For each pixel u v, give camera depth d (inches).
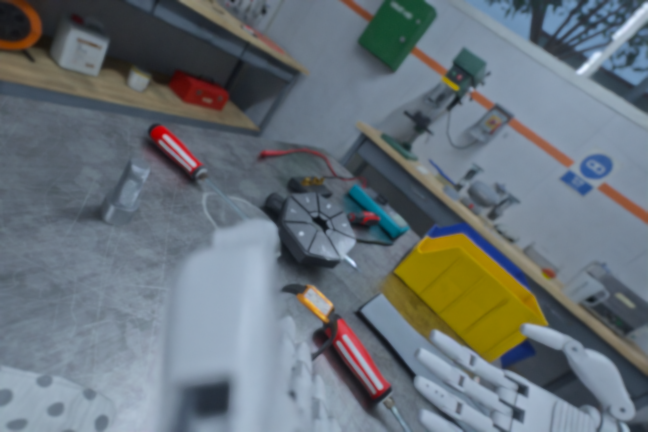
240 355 2.05
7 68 56.36
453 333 23.93
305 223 19.17
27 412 7.00
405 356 17.07
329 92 111.96
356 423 12.33
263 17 115.19
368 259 24.68
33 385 7.36
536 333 10.67
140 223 13.32
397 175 83.08
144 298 10.89
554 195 87.02
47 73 62.43
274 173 26.22
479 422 10.34
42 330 8.48
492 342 23.15
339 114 111.29
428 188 78.01
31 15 57.42
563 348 10.55
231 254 2.59
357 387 13.79
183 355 2.07
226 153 23.53
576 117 83.16
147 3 61.11
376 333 17.76
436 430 9.88
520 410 10.55
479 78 81.21
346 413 12.39
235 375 2.02
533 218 89.71
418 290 25.08
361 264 23.25
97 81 71.73
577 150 83.81
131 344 9.52
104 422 7.68
